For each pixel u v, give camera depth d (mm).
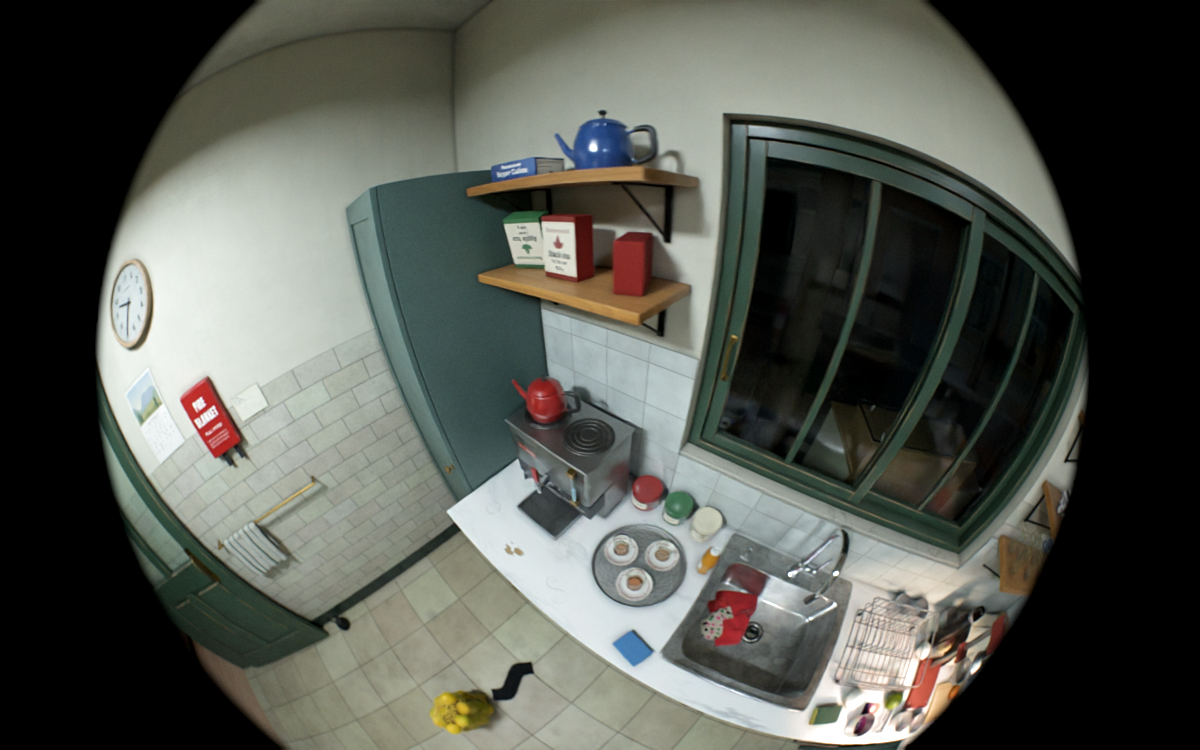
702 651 657
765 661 566
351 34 375
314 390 880
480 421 1023
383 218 559
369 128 694
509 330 1000
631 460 1117
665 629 639
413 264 667
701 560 768
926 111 154
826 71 257
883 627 402
